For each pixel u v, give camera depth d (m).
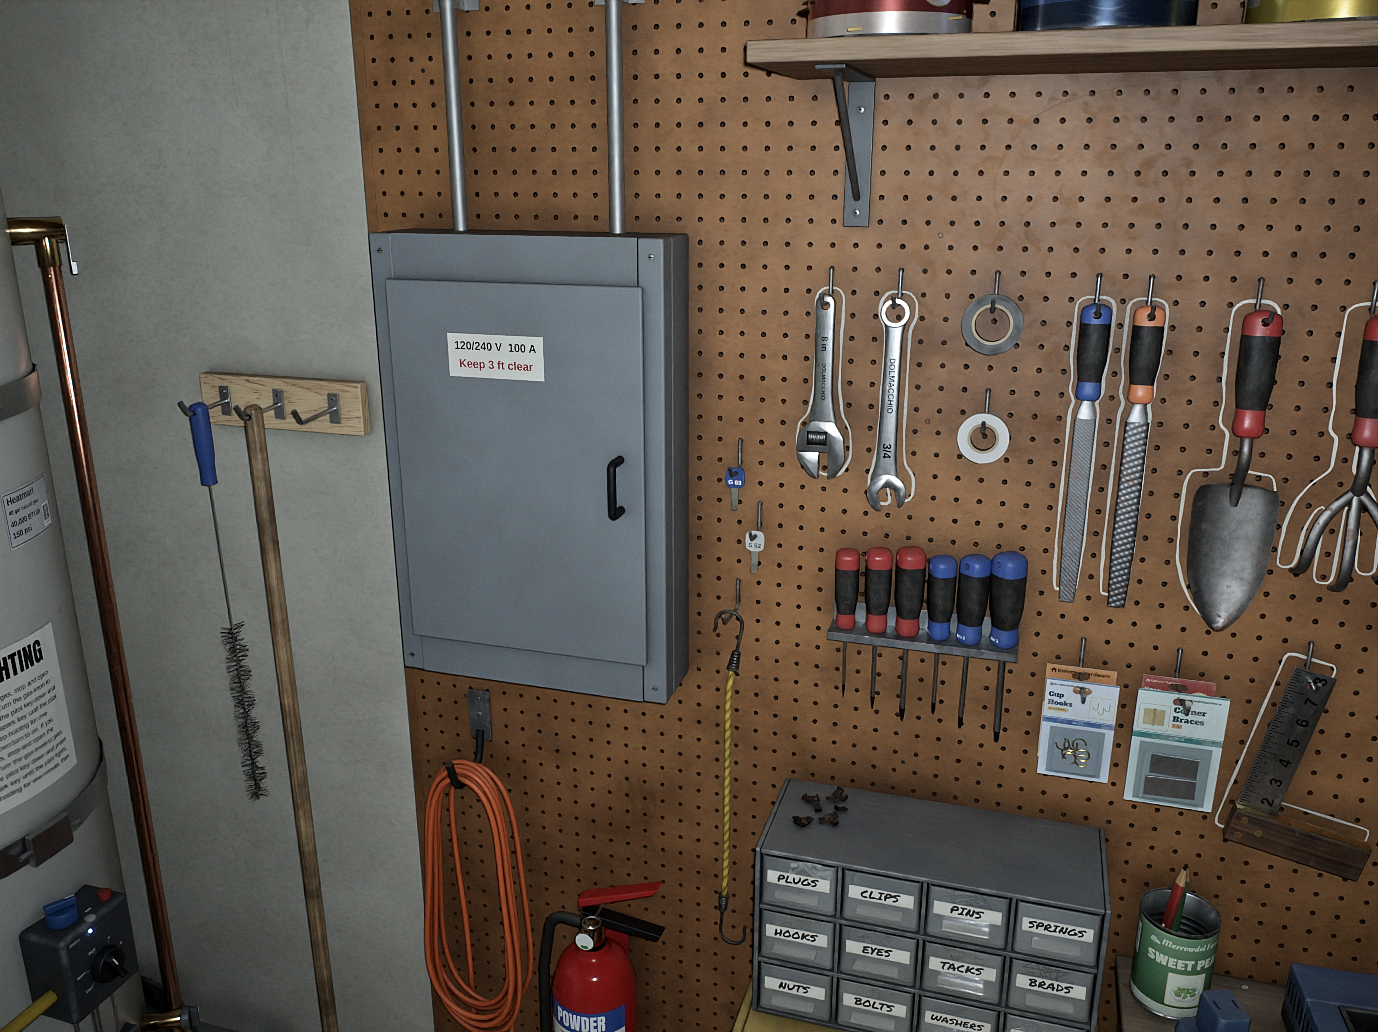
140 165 1.461
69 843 1.420
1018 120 1.133
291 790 1.699
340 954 1.769
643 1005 1.612
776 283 1.254
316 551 1.555
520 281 1.244
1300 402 1.129
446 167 1.333
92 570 1.693
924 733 1.357
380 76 1.326
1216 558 1.162
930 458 1.259
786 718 1.408
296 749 1.568
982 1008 1.303
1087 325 1.131
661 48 1.218
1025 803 1.344
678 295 1.249
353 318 1.431
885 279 1.217
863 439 1.275
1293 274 1.098
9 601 1.323
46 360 1.603
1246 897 1.294
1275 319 1.066
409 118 1.330
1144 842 1.313
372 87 1.333
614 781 1.515
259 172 1.411
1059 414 1.203
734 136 1.222
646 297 1.205
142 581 1.669
